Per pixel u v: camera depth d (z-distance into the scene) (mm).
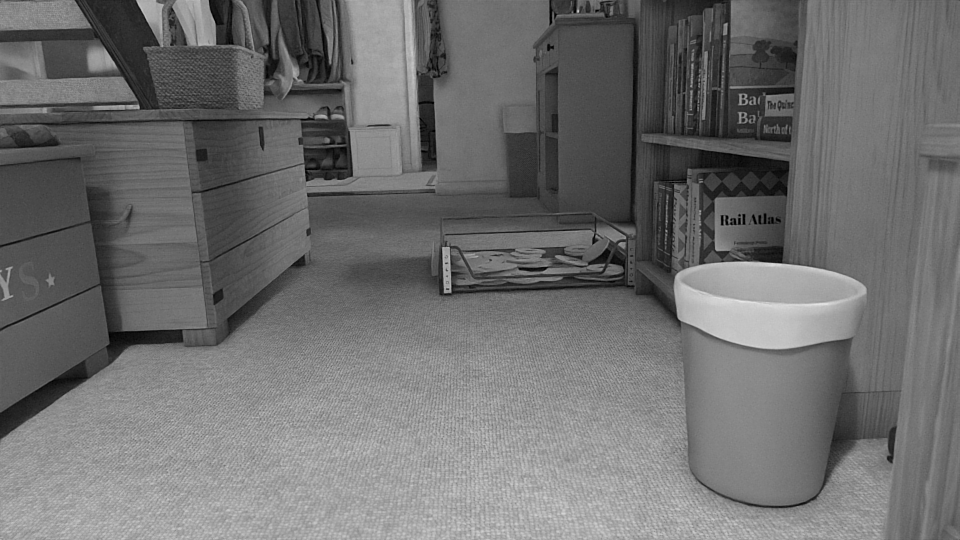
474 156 3902
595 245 2013
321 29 5319
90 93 2175
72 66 3735
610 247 2090
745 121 1155
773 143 955
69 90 2170
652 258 1624
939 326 434
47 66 3732
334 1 5259
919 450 458
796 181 828
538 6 3733
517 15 3740
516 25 3751
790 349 694
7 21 1915
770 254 1136
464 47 3770
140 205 1294
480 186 3926
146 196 1290
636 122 2722
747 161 1568
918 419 458
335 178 5252
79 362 1168
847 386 889
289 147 1941
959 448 445
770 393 712
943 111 814
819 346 695
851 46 795
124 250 1312
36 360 1053
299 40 5174
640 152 1583
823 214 838
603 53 2644
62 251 1129
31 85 2163
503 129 3873
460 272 1834
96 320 1224
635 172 2765
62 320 1123
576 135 2710
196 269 1324
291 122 1971
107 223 1273
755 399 720
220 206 1391
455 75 3801
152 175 1282
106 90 2174
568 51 2639
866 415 899
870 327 872
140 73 2124
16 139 1072
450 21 3737
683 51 1406
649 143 1579
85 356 1186
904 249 851
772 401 714
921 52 798
